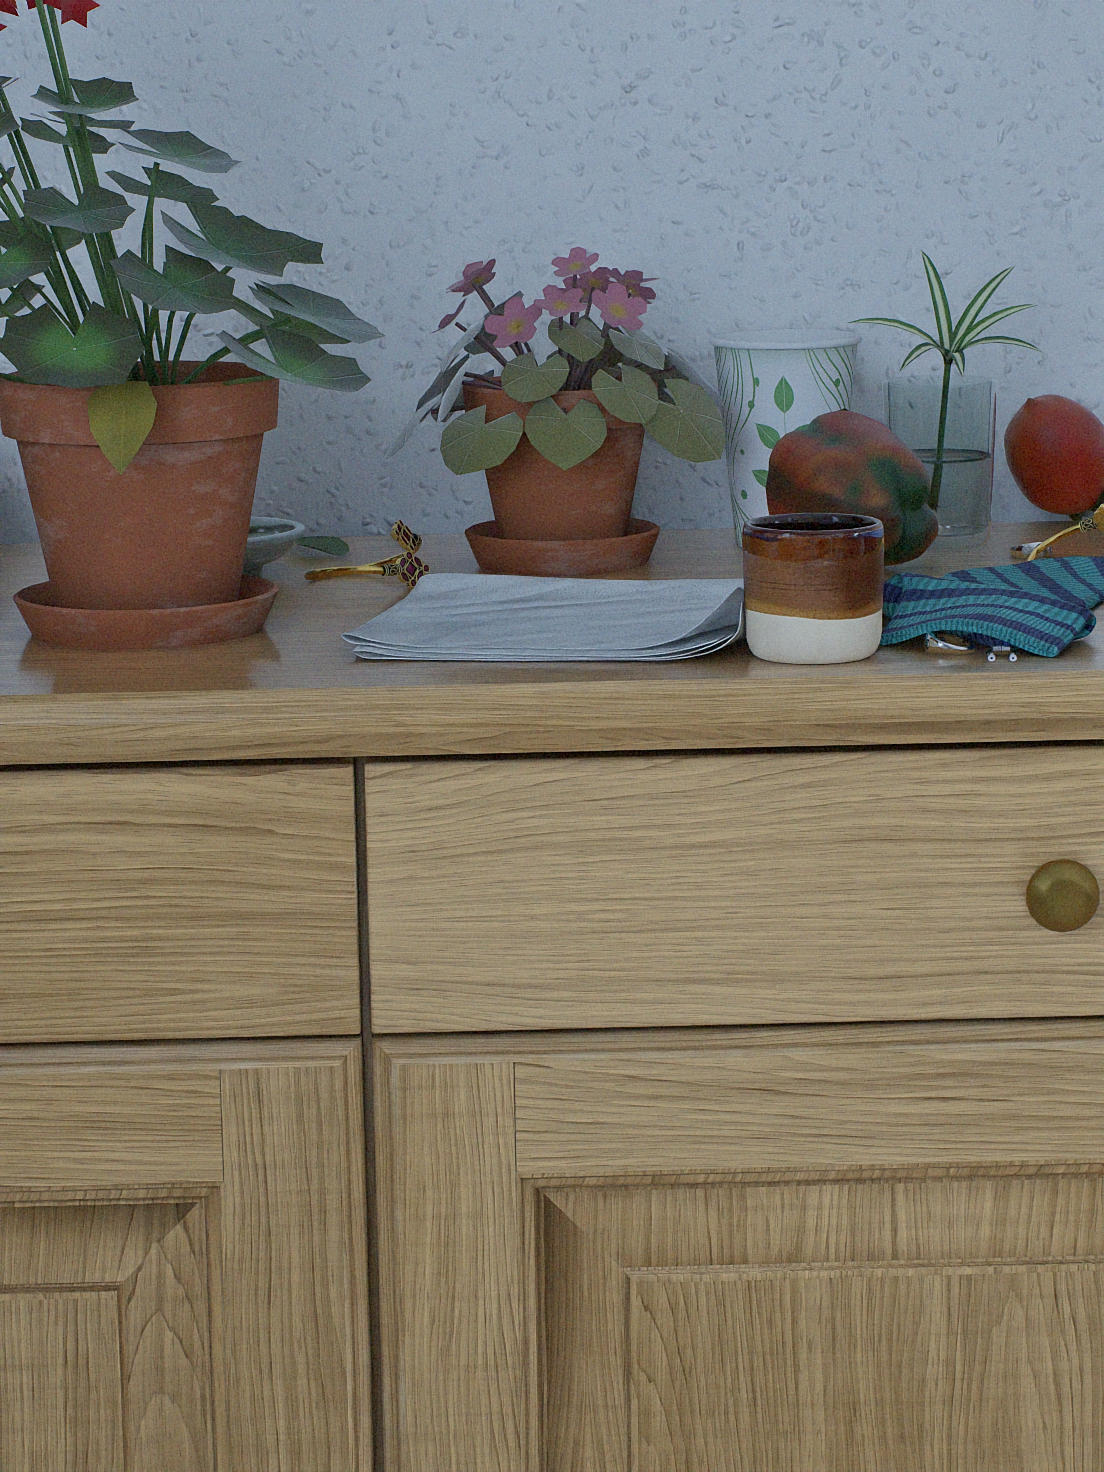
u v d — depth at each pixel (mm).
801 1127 1640
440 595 1787
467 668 1623
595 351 1861
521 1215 1644
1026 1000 1632
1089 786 1614
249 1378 1654
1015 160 2033
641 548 1899
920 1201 1657
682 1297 1654
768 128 2025
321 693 1581
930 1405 1667
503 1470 1666
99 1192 1639
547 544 1875
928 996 1630
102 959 1615
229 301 1615
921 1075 1637
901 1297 1657
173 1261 1651
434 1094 1632
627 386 1856
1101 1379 1668
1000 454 2063
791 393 1928
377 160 2022
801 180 2031
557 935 1620
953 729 1592
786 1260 1657
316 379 1642
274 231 1692
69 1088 1626
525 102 2019
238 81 2012
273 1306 1648
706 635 1672
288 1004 1622
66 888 1609
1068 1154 1646
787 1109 1638
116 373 1594
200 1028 1623
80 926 1612
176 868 1609
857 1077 1636
